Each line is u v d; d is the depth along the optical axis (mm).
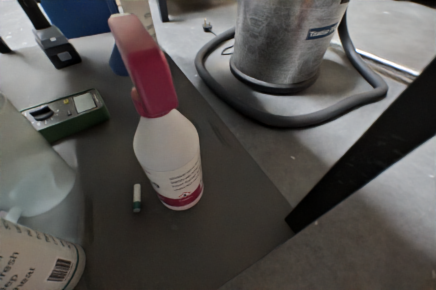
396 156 116
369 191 435
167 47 923
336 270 339
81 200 296
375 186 443
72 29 729
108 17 767
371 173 134
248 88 698
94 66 563
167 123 172
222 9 1289
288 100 651
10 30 1072
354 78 734
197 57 783
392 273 336
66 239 261
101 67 559
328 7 480
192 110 431
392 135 114
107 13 757
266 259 351
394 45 908
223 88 641
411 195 428
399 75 742
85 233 265
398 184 445
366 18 1143
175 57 857
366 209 408
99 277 233
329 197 178
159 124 169
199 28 1075
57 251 202
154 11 1274
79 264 231
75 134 387
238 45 653
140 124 178
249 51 616
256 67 633
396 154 116
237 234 263
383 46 903
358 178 144
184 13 1243
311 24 504
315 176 461
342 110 581
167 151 180
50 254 191
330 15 500
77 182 317
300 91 684
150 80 117
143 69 113
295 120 542
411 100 101
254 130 562
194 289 224
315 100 650
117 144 369
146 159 185
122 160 345
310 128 565
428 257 350
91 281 230
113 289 225
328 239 371
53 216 281
